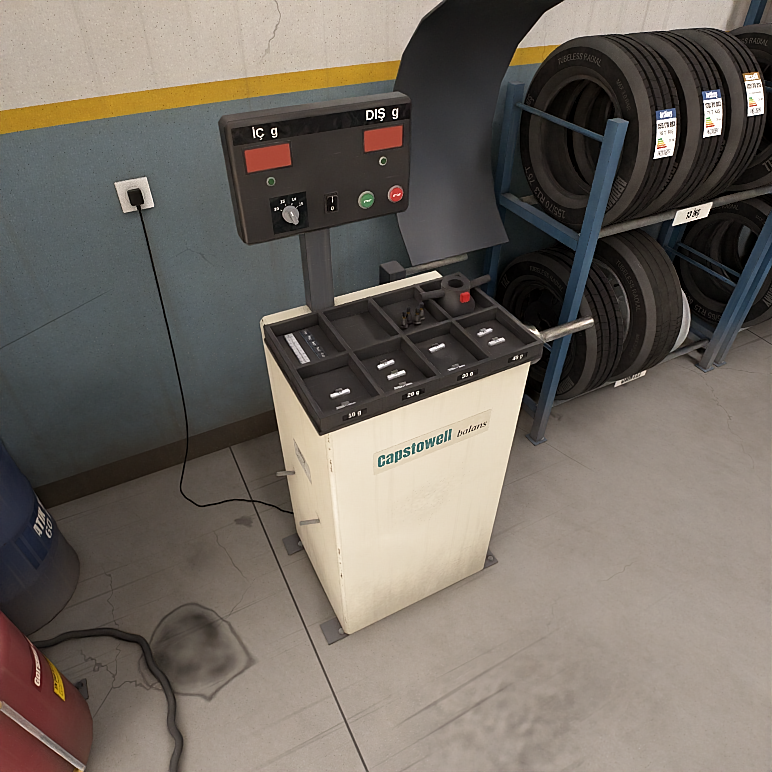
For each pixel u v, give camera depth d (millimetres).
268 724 1477
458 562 1690
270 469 2143
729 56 1552
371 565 1453
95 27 1246
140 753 1420
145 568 1824
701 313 2682
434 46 1420
